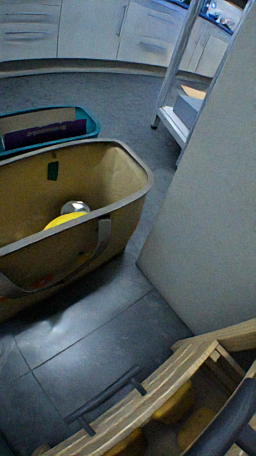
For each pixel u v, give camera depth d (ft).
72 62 4.610
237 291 0.988
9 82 3.559
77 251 1.139
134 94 4.711
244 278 0.921
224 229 0.906
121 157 1.447
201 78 8.513
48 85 3.846
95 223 1.009
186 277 1.287
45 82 3.940
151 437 0.753
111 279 1.641
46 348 1.143
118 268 1.725
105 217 0.996
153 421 0.818
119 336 1.367
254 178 0.703
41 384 0.977
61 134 1.277
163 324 1.526
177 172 0.988
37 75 4.176
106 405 1.024
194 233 1.070
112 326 1.400
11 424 0.727
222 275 1.029
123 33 4.607
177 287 1.423
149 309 1.575
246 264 0.882
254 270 0.858
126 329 1.417
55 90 3.731
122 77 5.606
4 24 2.584
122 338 1.364
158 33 5.218
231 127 0.687
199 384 1.018
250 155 0.679
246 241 0.837
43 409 0.875
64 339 1.227
